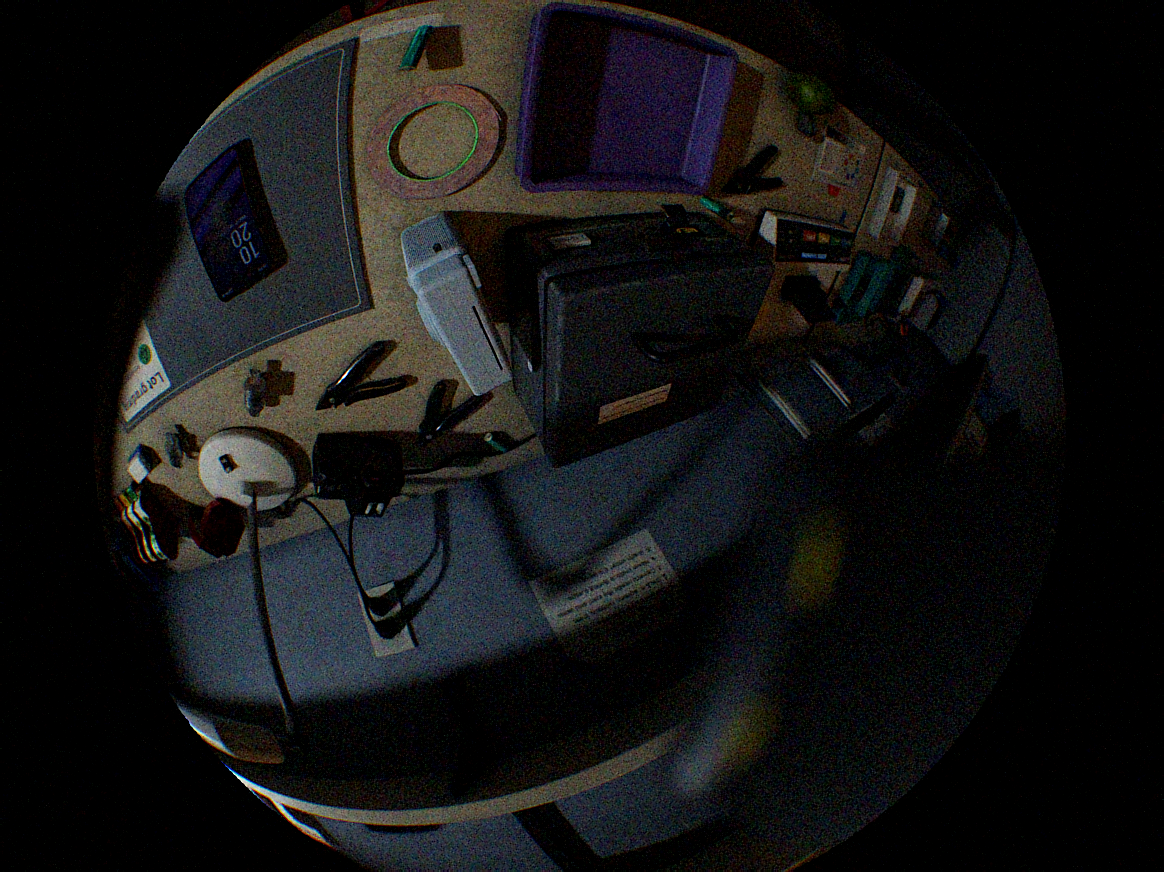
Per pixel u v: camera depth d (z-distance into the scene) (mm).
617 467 728
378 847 203
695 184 356
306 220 234
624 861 271
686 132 322
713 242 367
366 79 159
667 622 558
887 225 603
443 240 266
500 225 345
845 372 1011
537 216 354
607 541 638
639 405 443
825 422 864
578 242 326
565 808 352
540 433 471
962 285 997
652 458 748
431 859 223
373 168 233
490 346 313
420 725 413
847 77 859
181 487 317
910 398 1005
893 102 706
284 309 283
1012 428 760
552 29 181
